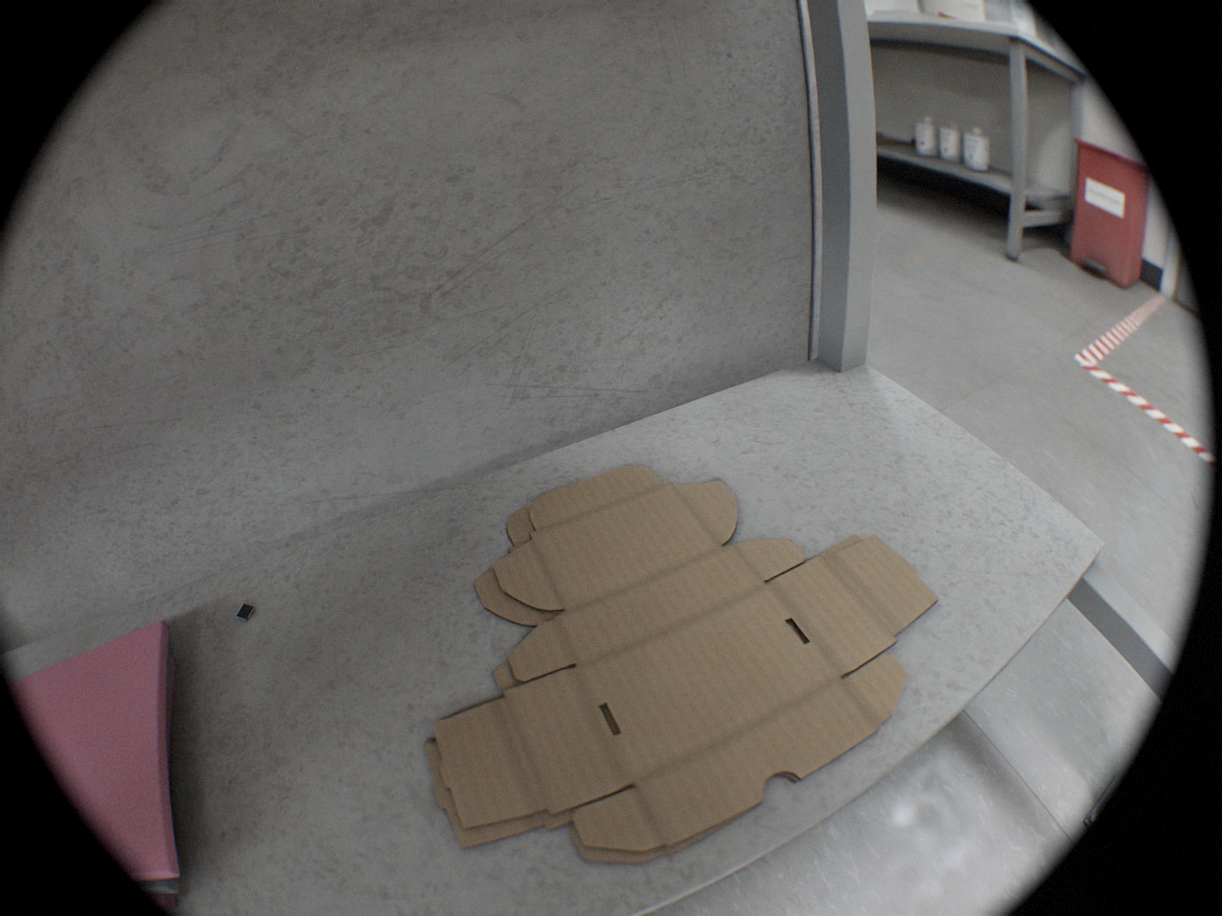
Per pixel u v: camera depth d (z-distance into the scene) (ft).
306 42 0.933
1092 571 1.009
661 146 1.438
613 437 1.677
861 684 0.913
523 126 1.275
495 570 1.293
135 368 1.145
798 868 1.141
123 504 1.295
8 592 1.153
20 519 1.101
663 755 0.881
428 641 1.169
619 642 1.093
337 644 1.177
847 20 1.104
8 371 0.909
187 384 1.244
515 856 0.765
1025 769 1.131
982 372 2.885
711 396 1.783
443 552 1.387
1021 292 3.806
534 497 1.511
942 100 5.987
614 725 0.954
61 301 0.936
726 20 1.266
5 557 1.105
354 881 0.714
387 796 0.868
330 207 1.196
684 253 1.654
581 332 1.666
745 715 0.918
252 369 1.315
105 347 1.070
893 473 1.379
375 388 1.499
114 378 1.123
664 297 1.710
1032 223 4.279
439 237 1.355
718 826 0.762
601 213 1.489
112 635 1.205
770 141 1.543
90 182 0.834
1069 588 0.943
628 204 1.503
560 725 0.957
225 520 1.488
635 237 1.566
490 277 1.469
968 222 5.578
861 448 1.480
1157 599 1.358
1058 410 2.478
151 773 0.746
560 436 1.832
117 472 1.243
